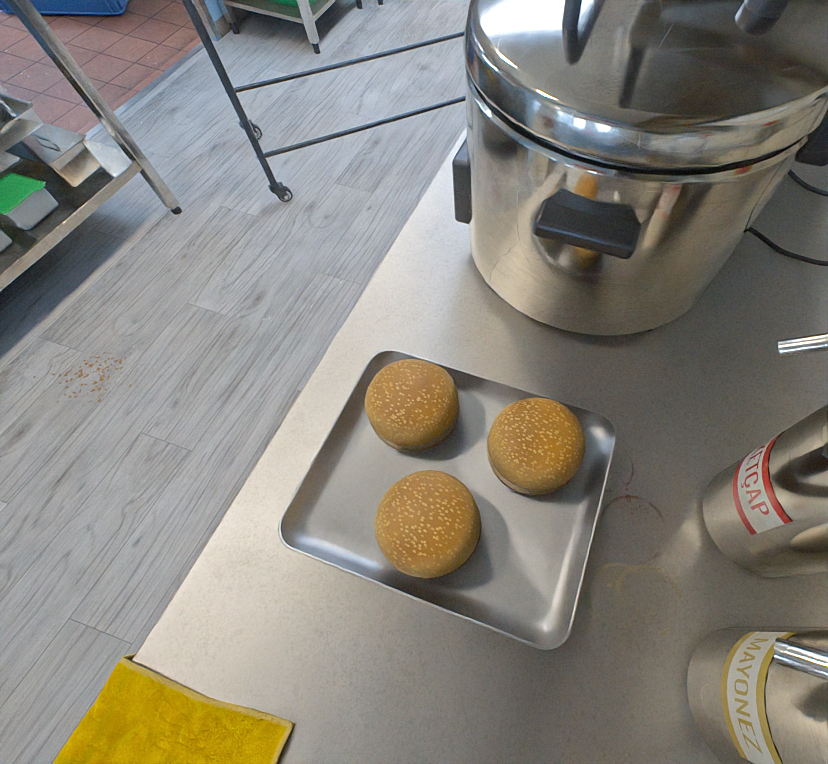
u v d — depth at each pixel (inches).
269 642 15.97
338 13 105.69
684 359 21.64
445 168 27.97
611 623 16.35
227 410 58.37
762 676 11.57
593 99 12.79
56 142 61.43
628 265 16.96
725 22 13.98
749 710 11.72
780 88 12.97
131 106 87.92
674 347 21.95
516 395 20.02
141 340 63.24
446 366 20.31
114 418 57.70
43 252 59.33
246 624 16.23
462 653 15.87
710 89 12.86
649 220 15.09
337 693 15.30
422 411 17.35
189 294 67.13
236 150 82.67
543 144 14.38
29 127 65.57
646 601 16.70
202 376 60.67
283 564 17.17
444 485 16.04
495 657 15.82
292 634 16.09
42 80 90.71
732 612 16.57
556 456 16.56
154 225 73.59
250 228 73.60
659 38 13.65
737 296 23.47
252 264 70.00
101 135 83.72
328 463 18.70
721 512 16.54
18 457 55.24
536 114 13.55
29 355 61.89
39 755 42.38
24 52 94.75
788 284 23.88
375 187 78.51
